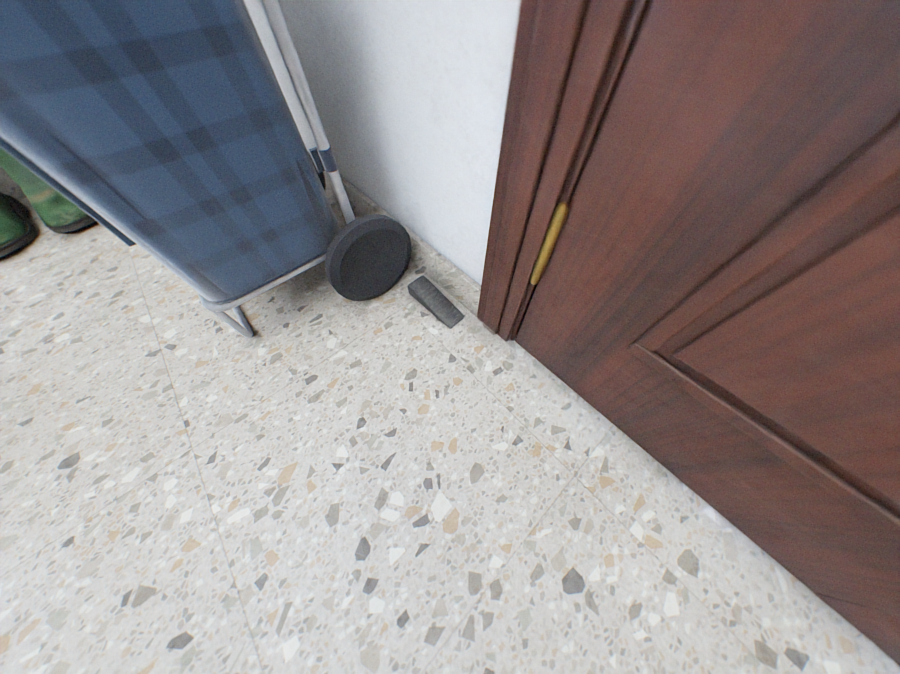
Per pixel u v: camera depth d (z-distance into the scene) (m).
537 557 0.324
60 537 0.345
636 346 0.282
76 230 0.696
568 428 0.404
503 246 0.334
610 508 0.349
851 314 0.157
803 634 0.285
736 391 0.232
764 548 0.315
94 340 0.509
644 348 0.277
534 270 0.325
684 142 0.172
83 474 0.384
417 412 0.422
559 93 0.196
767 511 0.282
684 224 0.196
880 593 0.242
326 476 0.376
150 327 0.523
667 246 0.212
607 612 0.297
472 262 0.438
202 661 0.284
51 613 0.307
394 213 0.555
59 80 0.199
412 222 0.517
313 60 0.454
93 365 0.480
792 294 0.171
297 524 0.347
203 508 0.359
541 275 0.328
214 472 0.382
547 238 0.283
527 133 0.229
